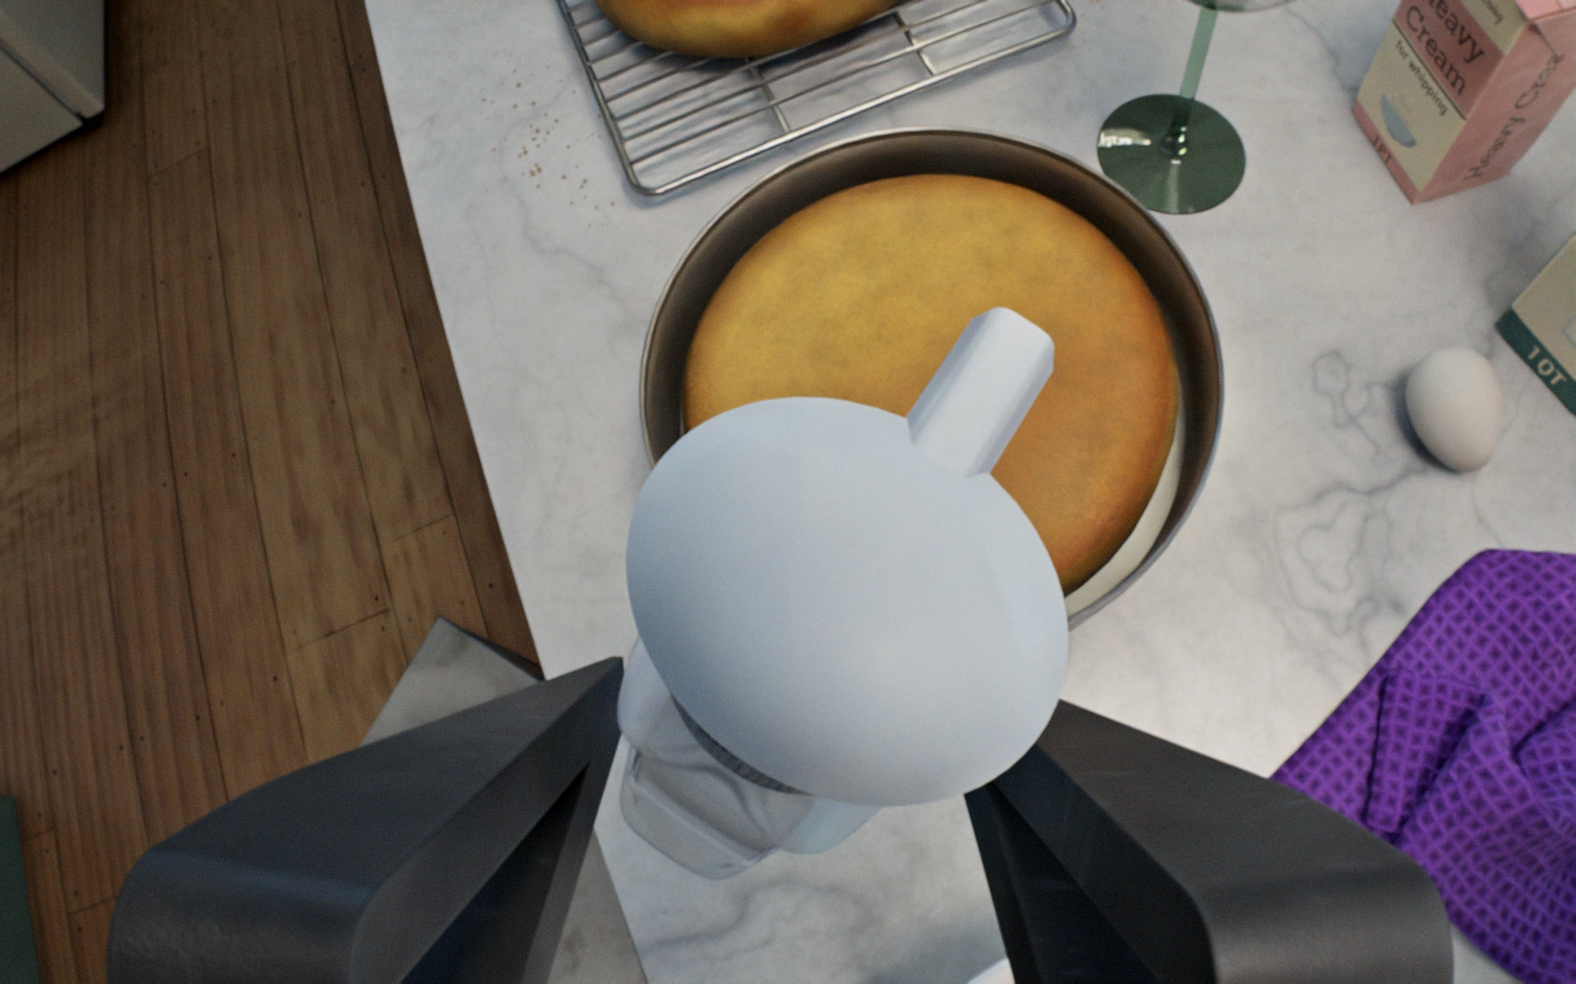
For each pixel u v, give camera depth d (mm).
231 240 1783
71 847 1416
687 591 85
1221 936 66
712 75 571
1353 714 402
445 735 103
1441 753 387
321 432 1605
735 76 569
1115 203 455
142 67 2012
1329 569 429
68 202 1902
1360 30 525
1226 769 93
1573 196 472
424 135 588
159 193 1861
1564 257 390
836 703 83
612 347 517
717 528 86
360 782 88
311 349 1665
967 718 84
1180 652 427
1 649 1557
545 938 109
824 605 84
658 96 571
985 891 405
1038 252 450
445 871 82
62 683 1517
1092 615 429
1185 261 431
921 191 471
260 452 1610
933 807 420
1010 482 415
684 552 86
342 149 1817
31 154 1979
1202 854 76
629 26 549
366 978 67
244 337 1698
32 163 1968
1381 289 470
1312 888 69
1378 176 492
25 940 1353
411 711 612
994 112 536
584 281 534
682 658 86
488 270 546
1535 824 343
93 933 1363
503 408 514
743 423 92
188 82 1965
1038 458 417
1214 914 68
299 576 1521
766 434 90
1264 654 421
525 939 105
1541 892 362
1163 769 95
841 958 403
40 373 1752
